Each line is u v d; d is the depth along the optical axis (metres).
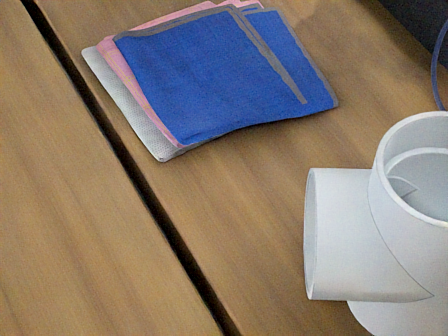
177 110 0.604
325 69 0.652
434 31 0.646
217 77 0.628
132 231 0.557
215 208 0.569
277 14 0.686
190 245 0.551
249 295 0.528
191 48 0.646
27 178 0.584
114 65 0.633
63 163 0.592
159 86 0.616
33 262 0.542
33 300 0.525
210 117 0.597
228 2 0.694
